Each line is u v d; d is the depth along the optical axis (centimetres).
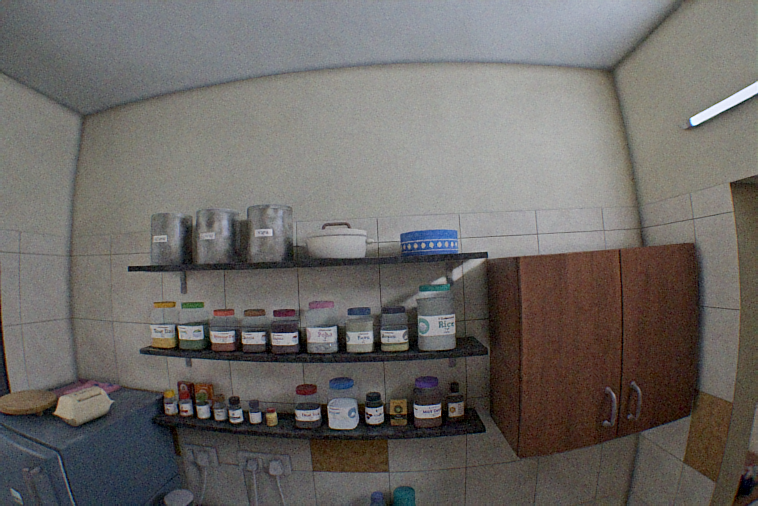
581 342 85.1
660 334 83.9
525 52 119.7
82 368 123.3
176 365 121.9
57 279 119.7
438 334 101.7
